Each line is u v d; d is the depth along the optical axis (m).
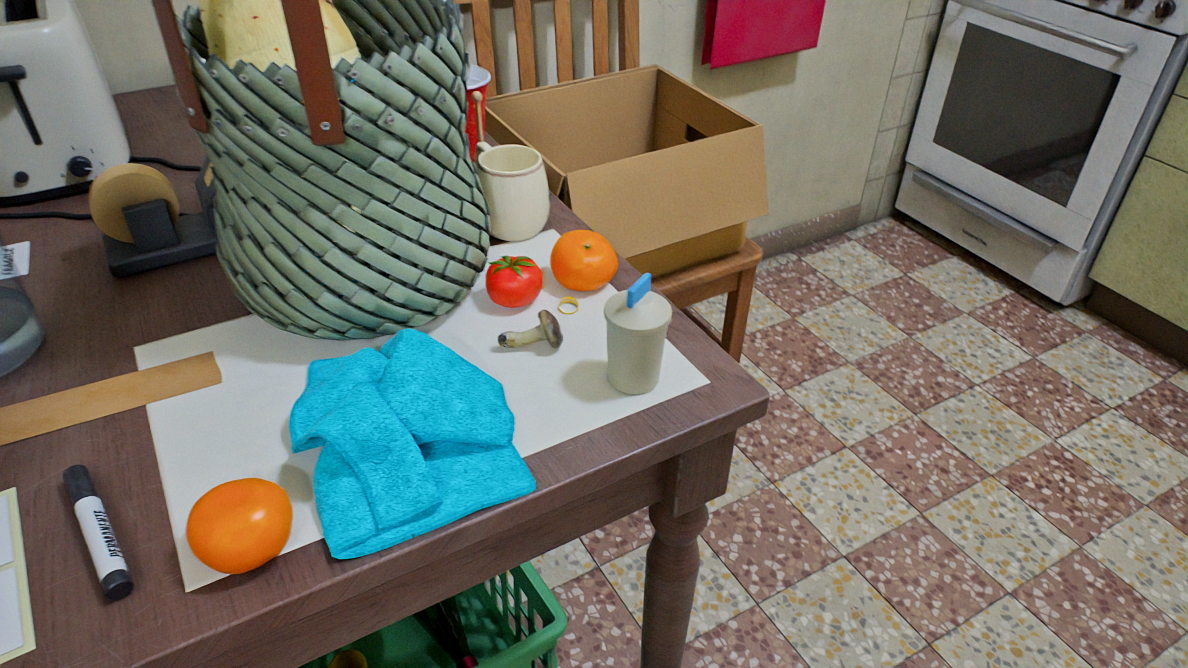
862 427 1.752
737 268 1.428
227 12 0.659
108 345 0.761
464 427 0.639
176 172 1.031
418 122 0.667
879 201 2.398
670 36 1.711
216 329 0.782
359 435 0.595
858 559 1.484
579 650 1.336
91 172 0.972
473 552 0.692
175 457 0.652
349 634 0.668
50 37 0.891
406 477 0.608
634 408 0.704
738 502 1.585
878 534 1.529
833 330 2.017
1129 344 1.991
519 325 0.793
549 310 0.813
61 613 0.542
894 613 1.398
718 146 1.280
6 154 0.919
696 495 0.784
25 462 0.646
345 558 0.575
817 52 1.948
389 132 0.652
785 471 1.650
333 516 0.591
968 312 2.086
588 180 1.186
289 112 0.610
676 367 0.747
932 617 1.393
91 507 0.591
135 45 1.231
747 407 0.711
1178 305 1.837
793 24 1.773
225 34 0.662
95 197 0.811
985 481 1.637
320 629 0.646
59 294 0.823
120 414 0.689
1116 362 1.936
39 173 0.944
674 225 1.280
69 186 0.967
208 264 0.869
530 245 0.908
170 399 0.704
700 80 1.815
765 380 1.867
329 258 0.684
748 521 1.549
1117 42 1.726
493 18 1.493
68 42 0.906
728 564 1.472
